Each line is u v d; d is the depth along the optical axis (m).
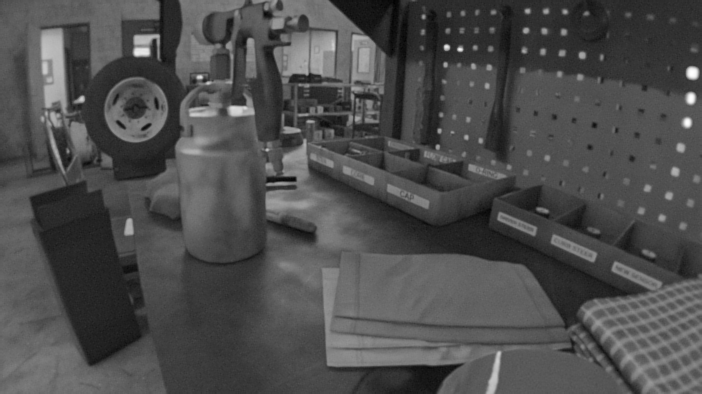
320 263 0.357
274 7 0.254
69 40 7.350
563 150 0.528
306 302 0.293
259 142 0.301
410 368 0.223
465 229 0.450
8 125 4.091
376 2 0.724
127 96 2.905
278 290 0.307
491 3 0.581
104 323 1.120
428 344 0.239
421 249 0.394
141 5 4.832
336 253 0.379
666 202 0.387
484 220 0.482
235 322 0.261
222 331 0.249
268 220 0.454
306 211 0.490
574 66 0.479
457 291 0.299
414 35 0.764
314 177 0.649
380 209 0.509
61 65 6.536
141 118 3.052
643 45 0.373
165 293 0.287
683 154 0.354
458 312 0.270
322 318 0.273
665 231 0.348
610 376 0.098
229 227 0.330
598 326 0.171
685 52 0.318
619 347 0.149
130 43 4.949
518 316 0.261
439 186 0.525
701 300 0.159
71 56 7.759
